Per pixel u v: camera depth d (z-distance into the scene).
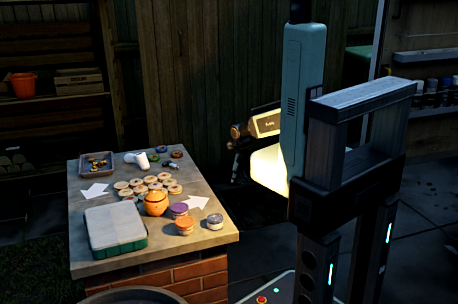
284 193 1.384
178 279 1.616
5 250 2.736
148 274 1.557
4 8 3.548
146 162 2.013
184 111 3.393
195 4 3.085
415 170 3.805
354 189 1.336
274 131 1.595
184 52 3.198
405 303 2.344
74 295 2.394
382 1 2.114
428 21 2.234
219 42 3.267
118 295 1.434
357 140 4.422
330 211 1.282
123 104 4.245
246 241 2.851
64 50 3.802
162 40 3.102
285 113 1.285
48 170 3.543
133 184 1.882
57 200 3.323
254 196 3.381
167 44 3.127
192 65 3.263
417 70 2.343
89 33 3.864
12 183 3.571
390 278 2.526
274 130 1.592
